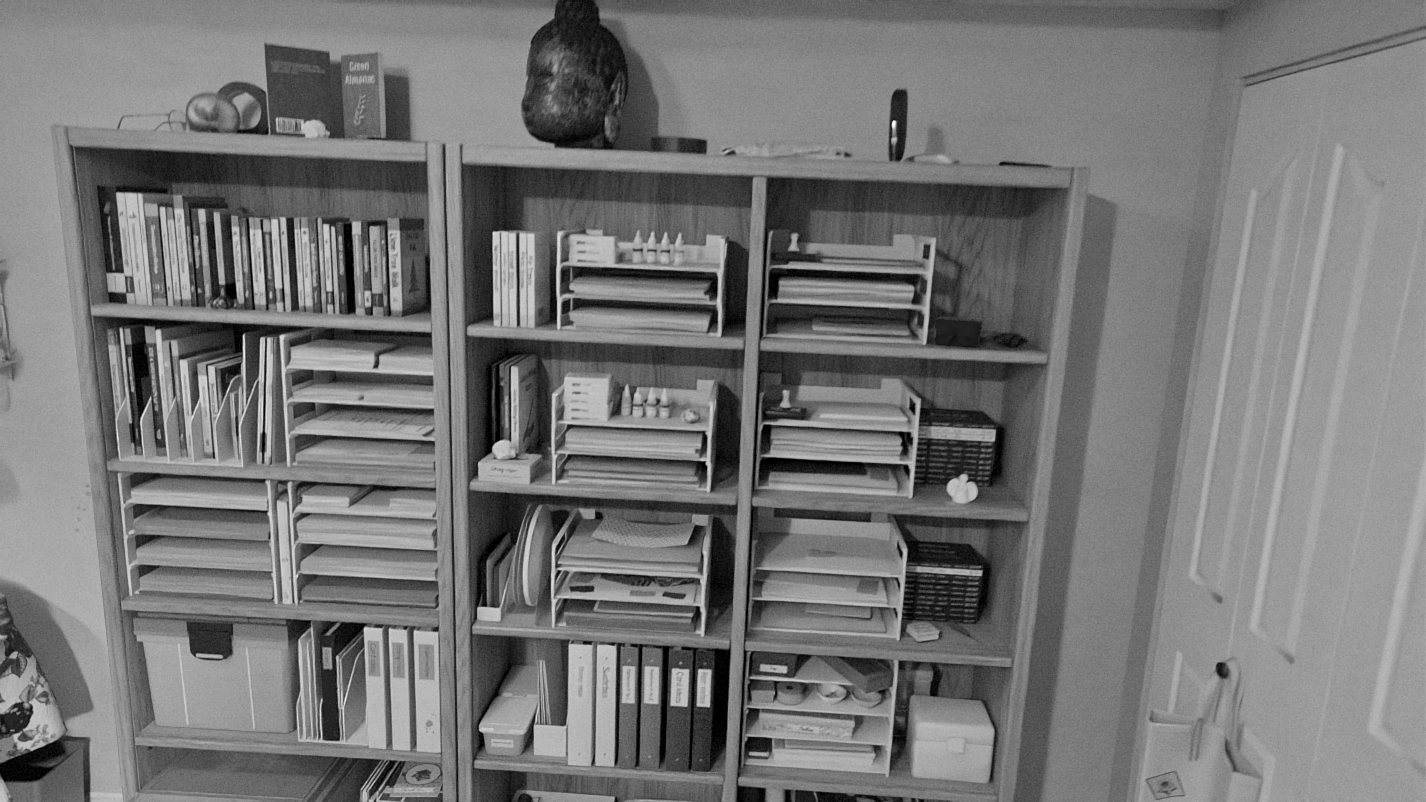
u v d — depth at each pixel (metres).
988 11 1.957
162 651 2.054
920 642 1.970
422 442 2.067
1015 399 2.001
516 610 2.037
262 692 2.067
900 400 2.098
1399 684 1.343
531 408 2.094
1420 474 1.318
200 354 1.994
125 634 2.017
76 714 2.426
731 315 2.095
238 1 2.030
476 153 1.747
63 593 2.355
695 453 1.888
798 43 1.989
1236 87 1.871
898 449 1.902
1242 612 1.763
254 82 2.065
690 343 1.810
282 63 1.932
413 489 2.021
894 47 1.981
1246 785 1.680
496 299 1.833
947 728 2.003
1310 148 1.622
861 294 1.835
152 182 2.029
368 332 2.146
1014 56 1.973
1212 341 1.929
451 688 1.985
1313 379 1.580
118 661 2.010
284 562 1.988
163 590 2.018
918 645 1.958
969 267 2.046
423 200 2.076
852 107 2.011
